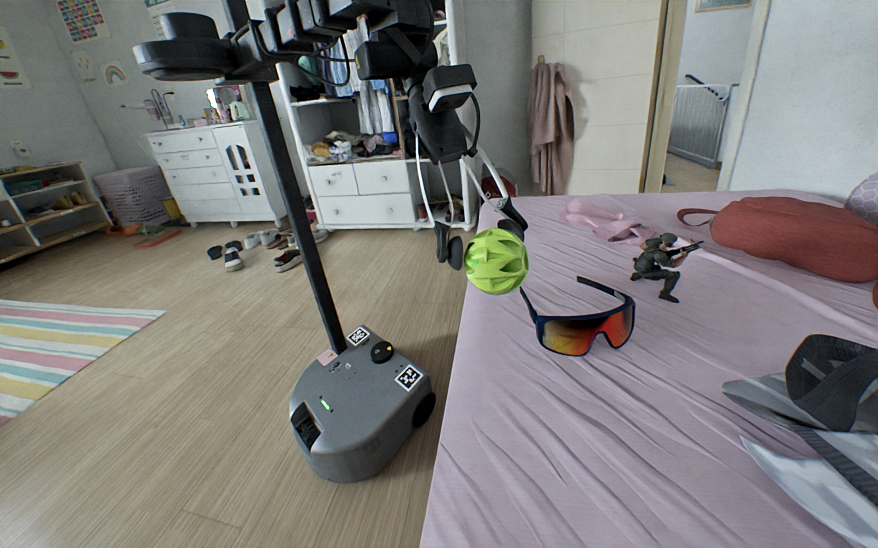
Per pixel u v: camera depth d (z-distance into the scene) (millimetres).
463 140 353
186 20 481
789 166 853
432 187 2359
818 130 763
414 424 763
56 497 685
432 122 342
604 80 1706
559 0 1640
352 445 630
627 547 203
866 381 249
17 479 727
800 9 790
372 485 676
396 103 1698
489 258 285
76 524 632
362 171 1898
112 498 681
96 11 2360
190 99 2508
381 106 1844
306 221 737
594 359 356
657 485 235
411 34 338
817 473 197
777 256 480
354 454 634
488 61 1969
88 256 2171
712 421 275
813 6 754
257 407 890
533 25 1730
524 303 465
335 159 1897
